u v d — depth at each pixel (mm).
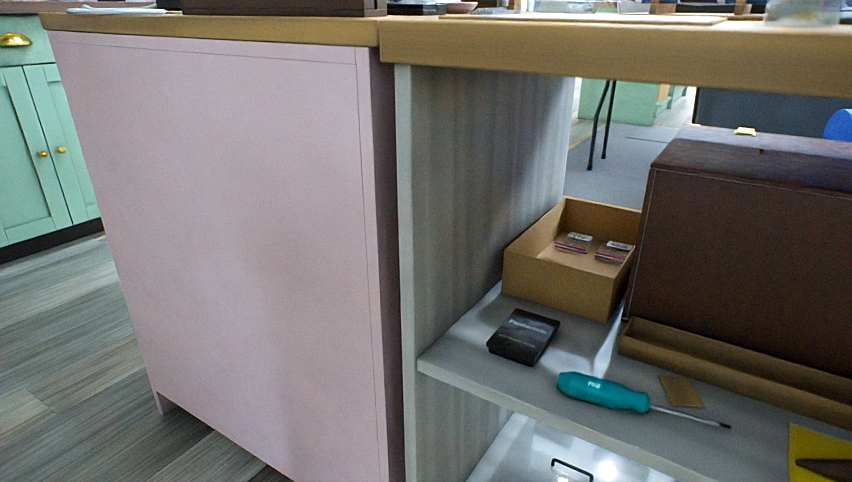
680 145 693
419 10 599
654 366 637
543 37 410
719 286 625
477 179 681
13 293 1748
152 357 1135
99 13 759
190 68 694
